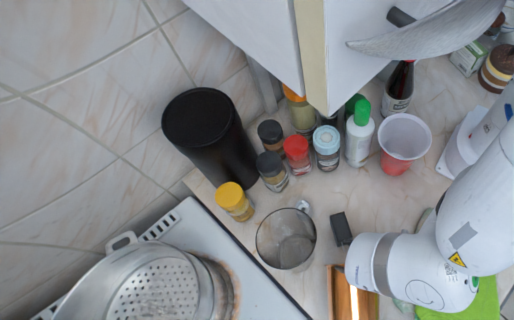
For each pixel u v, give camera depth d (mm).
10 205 438
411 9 181
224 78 564
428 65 800
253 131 705
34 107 378
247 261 611
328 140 568
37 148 408
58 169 441
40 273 545
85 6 350
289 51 161
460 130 632
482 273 289
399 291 371
